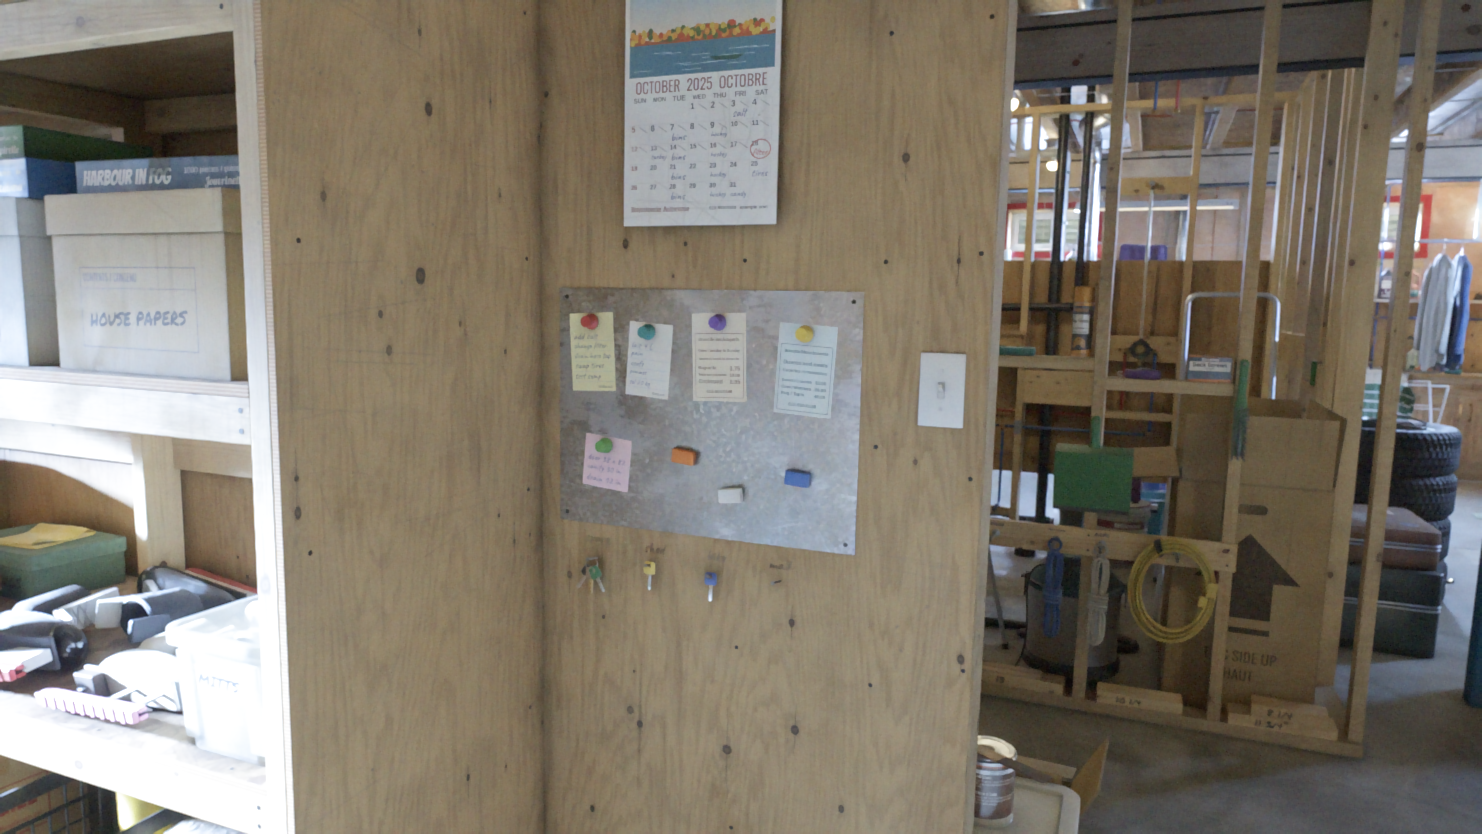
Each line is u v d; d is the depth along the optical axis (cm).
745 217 158.8
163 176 138.7
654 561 175.4
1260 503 310.1
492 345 166.3
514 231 169.9
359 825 144.8
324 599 135.5
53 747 153.6
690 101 160.5
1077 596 335.9
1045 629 320.9
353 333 137.1
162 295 136.8
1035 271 551.2
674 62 161.0
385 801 149.6
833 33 152.0
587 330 175.4
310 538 132.5
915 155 149.0
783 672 167.6
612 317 173.1
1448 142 605.8
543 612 186.4
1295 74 544.2
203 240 132.0
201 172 136.2
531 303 176.0
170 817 182.7
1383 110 316.2
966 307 148.5
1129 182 518.7
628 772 182.7
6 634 171.7
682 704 176.3
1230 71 344.5
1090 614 313.6
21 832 206.6
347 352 136.3
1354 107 338.3
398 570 148.8
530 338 176.4
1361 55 325.5
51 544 218.0
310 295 129.6
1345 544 334.0
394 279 143.8
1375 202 319.8
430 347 152.0
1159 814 259.7
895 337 153.4
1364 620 292.1
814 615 164.1
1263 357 502.8
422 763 157.0
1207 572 299.1
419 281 148.7
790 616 165.9
